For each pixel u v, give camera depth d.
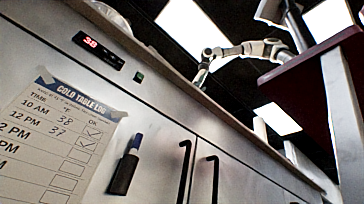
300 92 0.449
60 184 0.297
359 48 0.341
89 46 0.429
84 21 0.454
